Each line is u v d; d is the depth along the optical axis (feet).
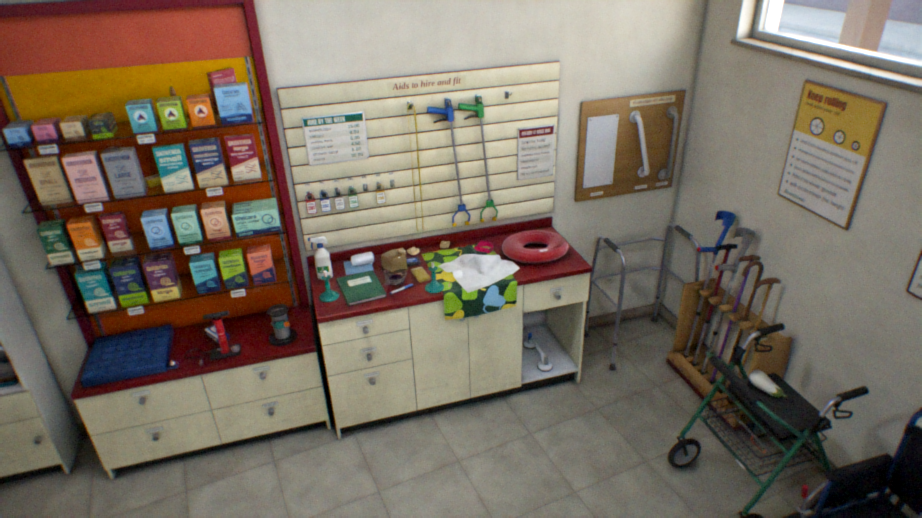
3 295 9.764
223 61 9.480
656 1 11.158
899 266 8.606
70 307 10.629
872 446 9.557
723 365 8.996
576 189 12.468
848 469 7.701
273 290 11.518
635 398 12.273
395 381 11.196
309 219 11.075
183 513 10.204
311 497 10.407
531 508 10.094
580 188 12.475
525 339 13.409
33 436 10.392
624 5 11.016
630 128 12.164
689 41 11.724
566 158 12.124
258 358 10.456
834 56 9.382
